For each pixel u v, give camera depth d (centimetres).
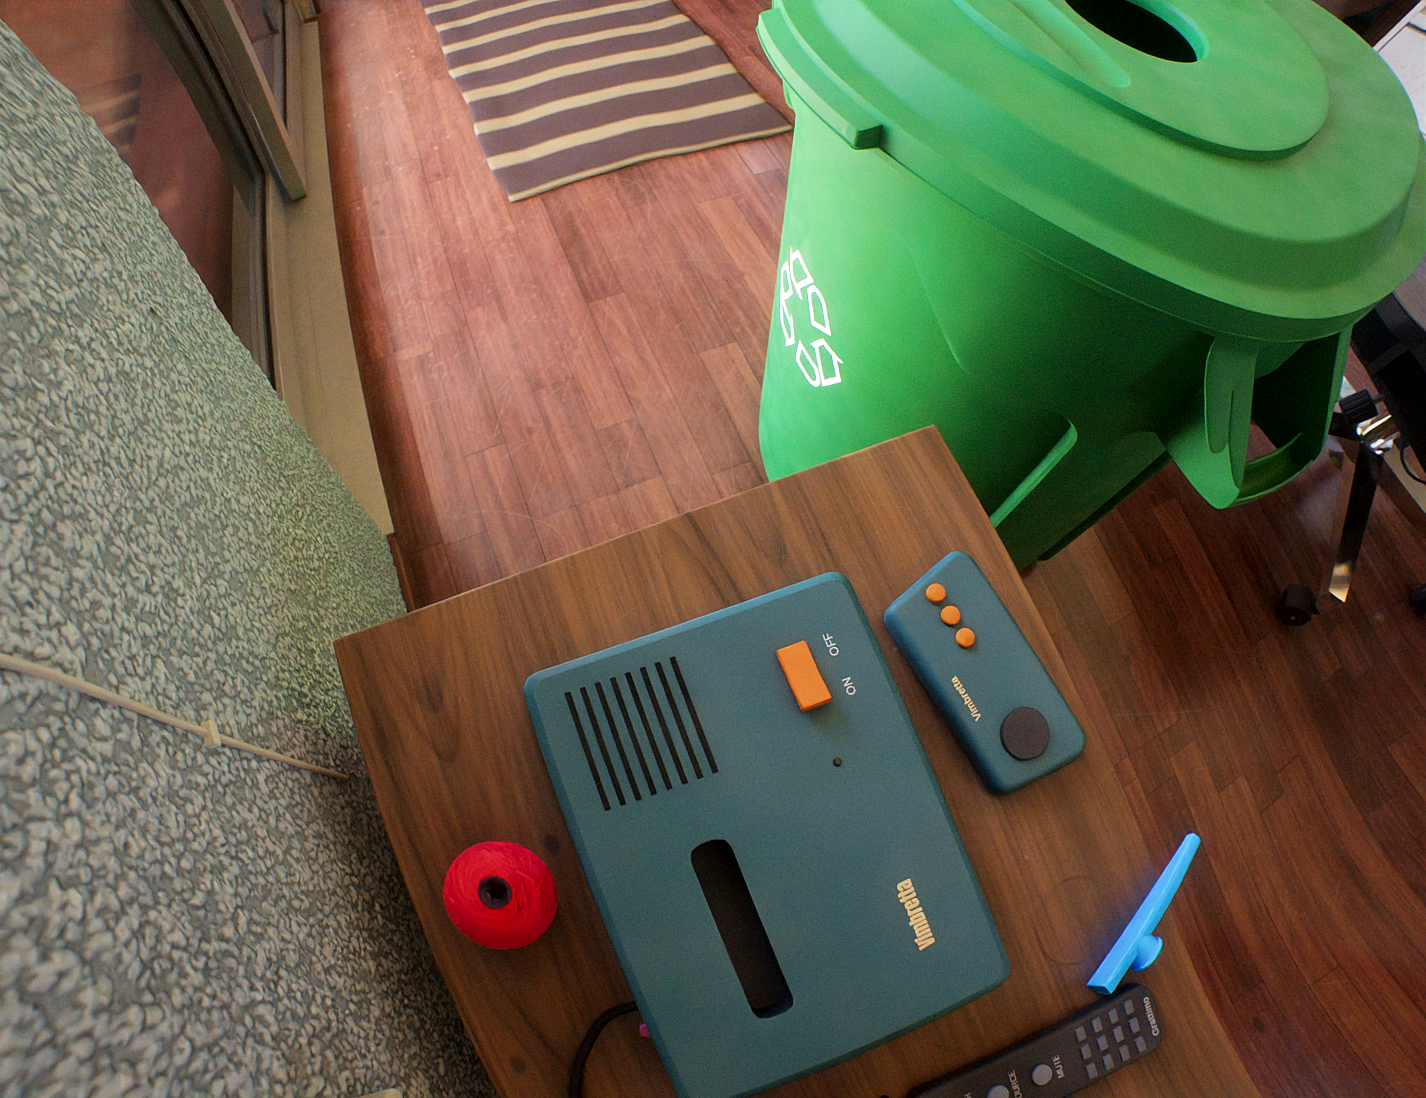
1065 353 49.7
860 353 67.6
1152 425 55.3
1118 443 58.5
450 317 122.0
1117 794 42.7
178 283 45.4
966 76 41.1
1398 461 101.0
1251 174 40.4
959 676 43.5
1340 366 47.5
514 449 112.6
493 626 45.9
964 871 35.8
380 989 39.0
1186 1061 35.4
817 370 76.6
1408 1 168.4
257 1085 23.3
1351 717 99.1
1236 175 40.1
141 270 38.8
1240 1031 80.3
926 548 48.9
